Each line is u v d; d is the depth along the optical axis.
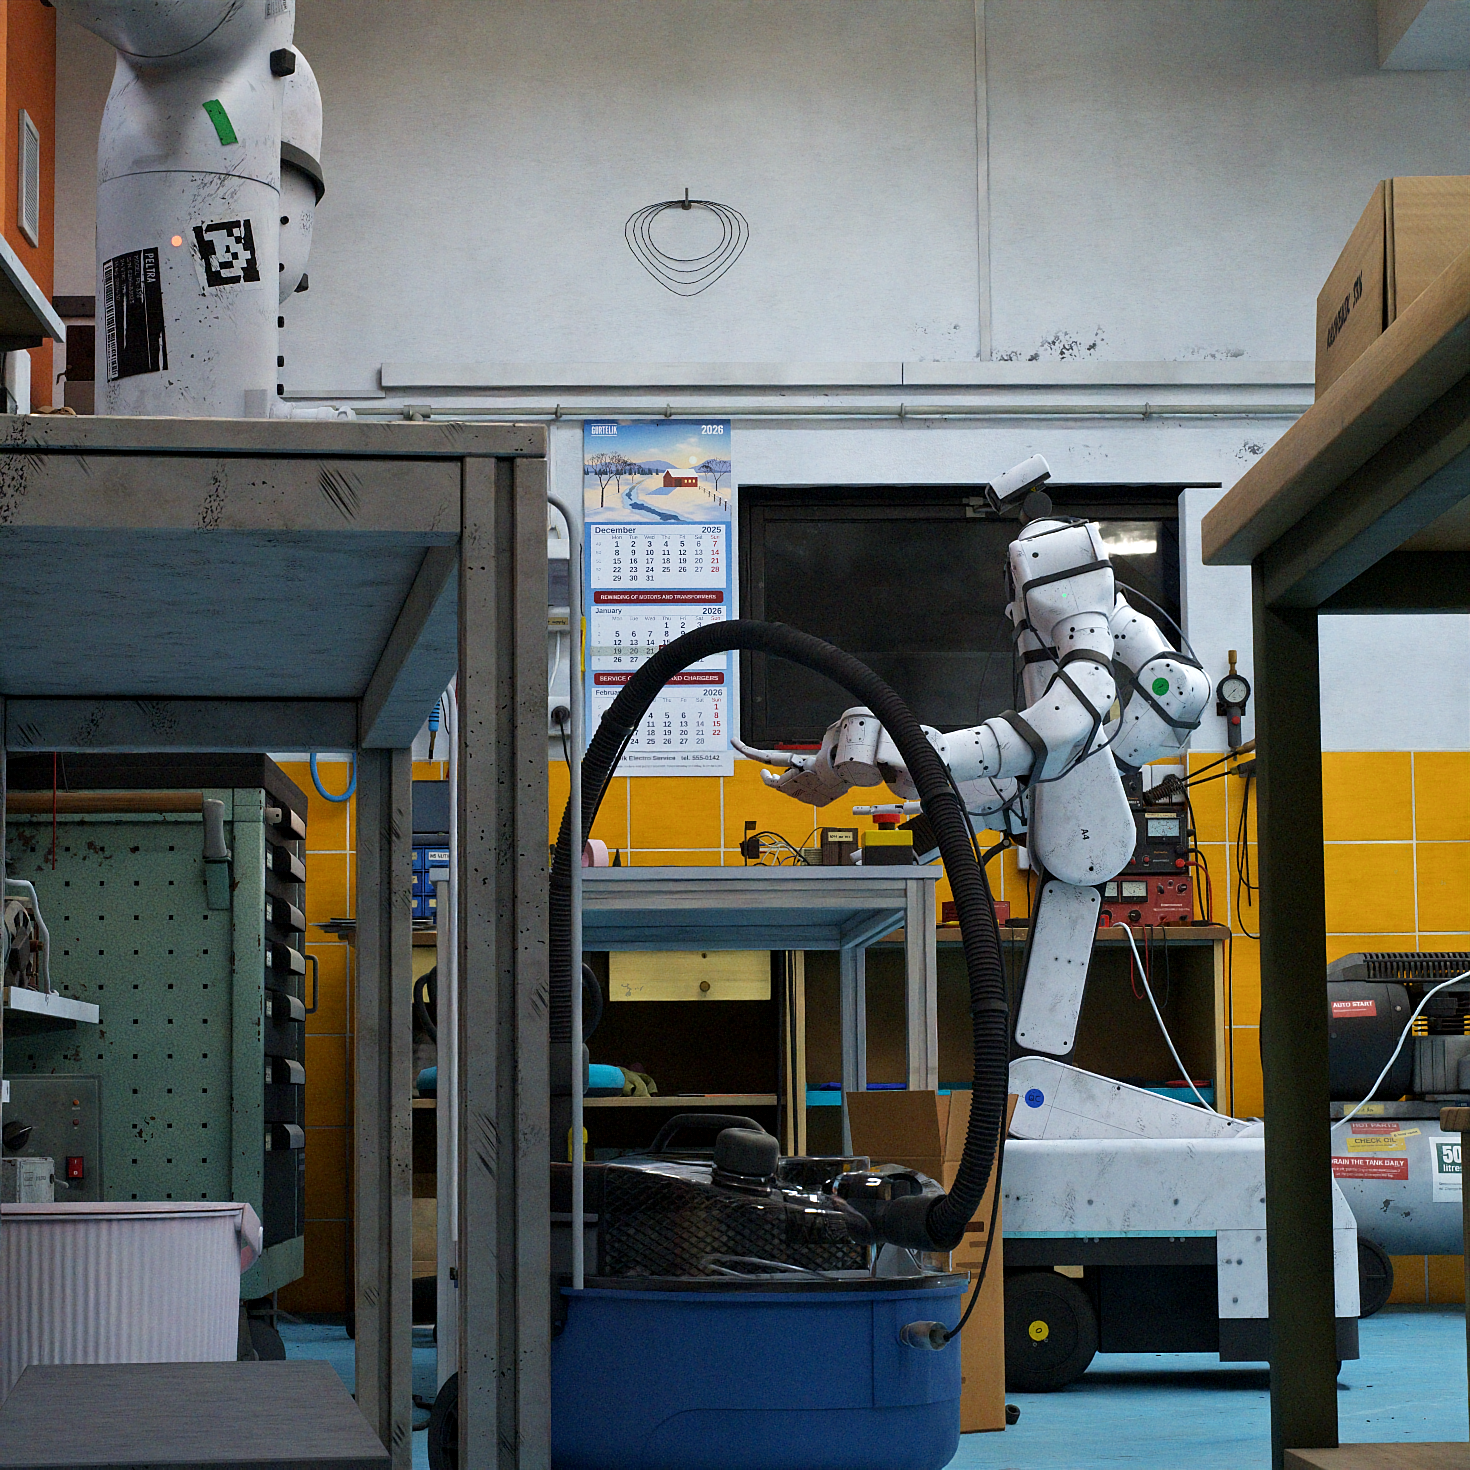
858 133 8.407
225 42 1.925
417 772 8.222
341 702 2.757
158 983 5.574
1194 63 8.446
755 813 8.235
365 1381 2.707
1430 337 1.902
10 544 2.015
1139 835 7.943
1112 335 8.376
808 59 8.421
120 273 1.902
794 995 7.637
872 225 8.386
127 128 1.911
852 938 6.213
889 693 3.721
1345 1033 7.629
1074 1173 5.611
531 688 1.749
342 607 2.273
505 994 1.739
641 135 8.392
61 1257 3.431
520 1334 1.717
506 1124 1.733
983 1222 4.927
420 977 7.386
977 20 8.427
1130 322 8.380
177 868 5.592
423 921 7.623
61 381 8.296
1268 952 2.555
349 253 8.345
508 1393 1.721
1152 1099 5.782
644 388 8.333
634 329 8.346
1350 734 8.198
